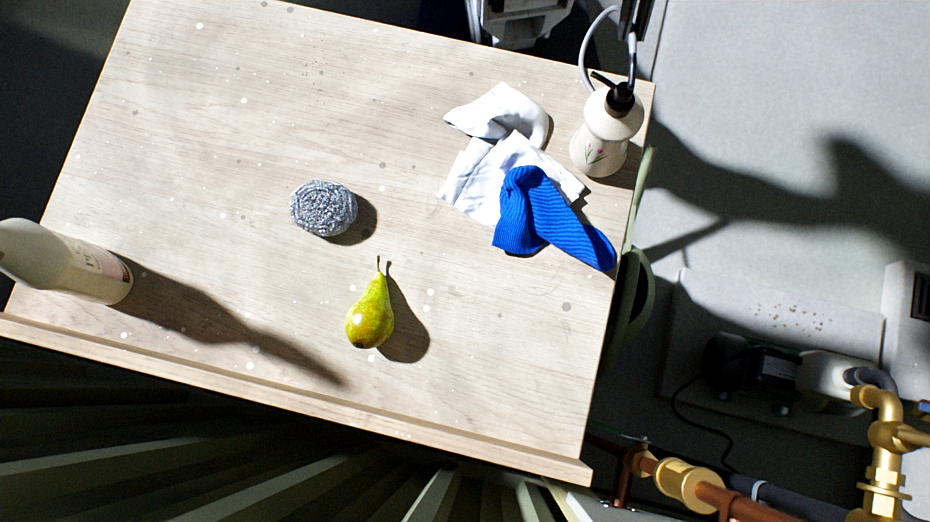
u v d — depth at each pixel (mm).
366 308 706
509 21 1394
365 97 820
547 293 764
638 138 806
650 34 1789
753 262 1648
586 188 792
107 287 726
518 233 750
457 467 1400
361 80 825
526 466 627
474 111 792
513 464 627
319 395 702
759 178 1696
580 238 745
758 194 1687
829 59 1769
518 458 628
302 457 1166
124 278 747
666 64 1769
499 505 1175
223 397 1525
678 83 1757
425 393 740
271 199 792
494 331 755
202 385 646
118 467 722
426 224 784
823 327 1550
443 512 930
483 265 772
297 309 762
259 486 751
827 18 1795
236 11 848
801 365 1291
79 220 788
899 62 1765
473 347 751
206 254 778
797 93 1748
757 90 1750
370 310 705
